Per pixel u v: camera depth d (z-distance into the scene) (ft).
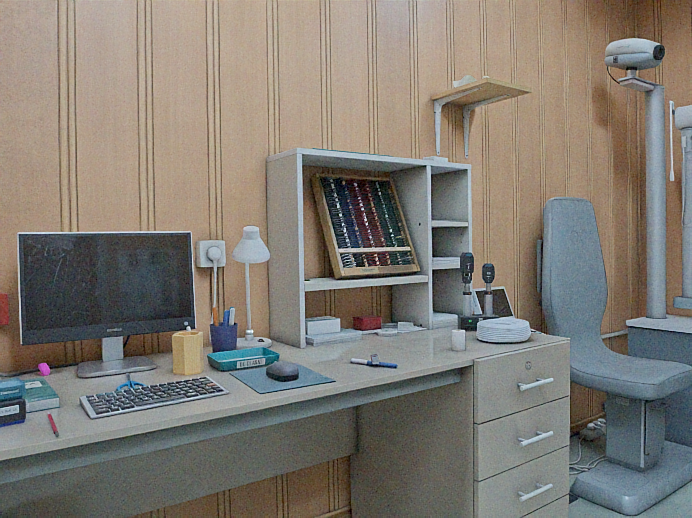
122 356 4.840
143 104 5.252
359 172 6.759
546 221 8.092
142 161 5.254
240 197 5.852
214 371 4.526
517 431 5.134
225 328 4.991
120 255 4.721
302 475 6.332
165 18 5.358
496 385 4.947
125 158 5.163
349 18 6.646
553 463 5.481
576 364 7.785
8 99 4.589
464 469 4.967
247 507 5.930
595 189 9.826
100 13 5.007
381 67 6.942
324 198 6.149
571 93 9.370
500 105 8.282
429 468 5.368
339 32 6.564
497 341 5.481
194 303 5.040
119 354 4.826
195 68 5.545
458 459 5.028
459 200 6.941
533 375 5.262
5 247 4.595
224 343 5.003
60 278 4.455
